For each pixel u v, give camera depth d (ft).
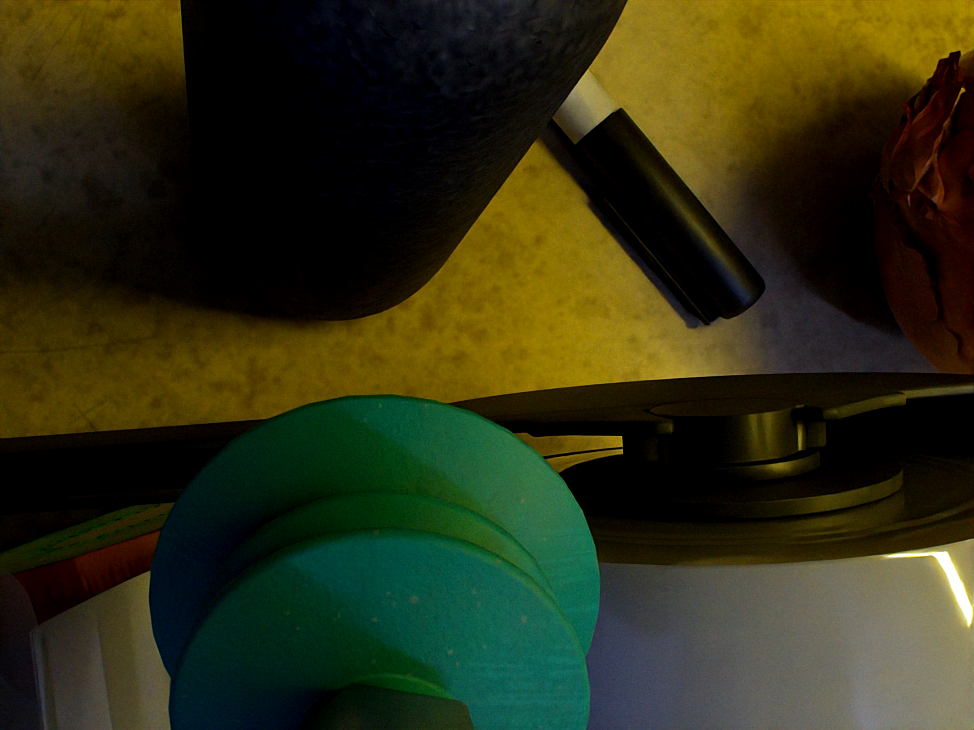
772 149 0.769
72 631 0.334
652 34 0.758
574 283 0.738
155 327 0.687
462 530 0.231
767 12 0.774
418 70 0.279
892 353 0.777
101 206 0.685
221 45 0.311
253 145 0.371
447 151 0.330
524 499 0.252
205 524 0.247
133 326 0.685
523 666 0.217
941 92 0.637
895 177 0.639
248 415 0.695
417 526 0.228
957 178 0.618
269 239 0.494
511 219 0.732
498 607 0.214
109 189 0.687
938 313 0.643
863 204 0.780
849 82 0.783
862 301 0.775
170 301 0.690
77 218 0.682
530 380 0.729
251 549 0.229
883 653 0.341
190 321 0.691
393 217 0.410
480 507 0.246
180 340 0.690
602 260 0.742
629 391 0.560
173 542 0.251
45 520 0.669
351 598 0.209
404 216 0.411
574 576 0.261
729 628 0.343
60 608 0.504
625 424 0.440
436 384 0.717
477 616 0.213
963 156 0.617
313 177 0.370
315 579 0.209
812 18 0.781
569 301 0.736
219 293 0.696
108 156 0.688
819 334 0.768
